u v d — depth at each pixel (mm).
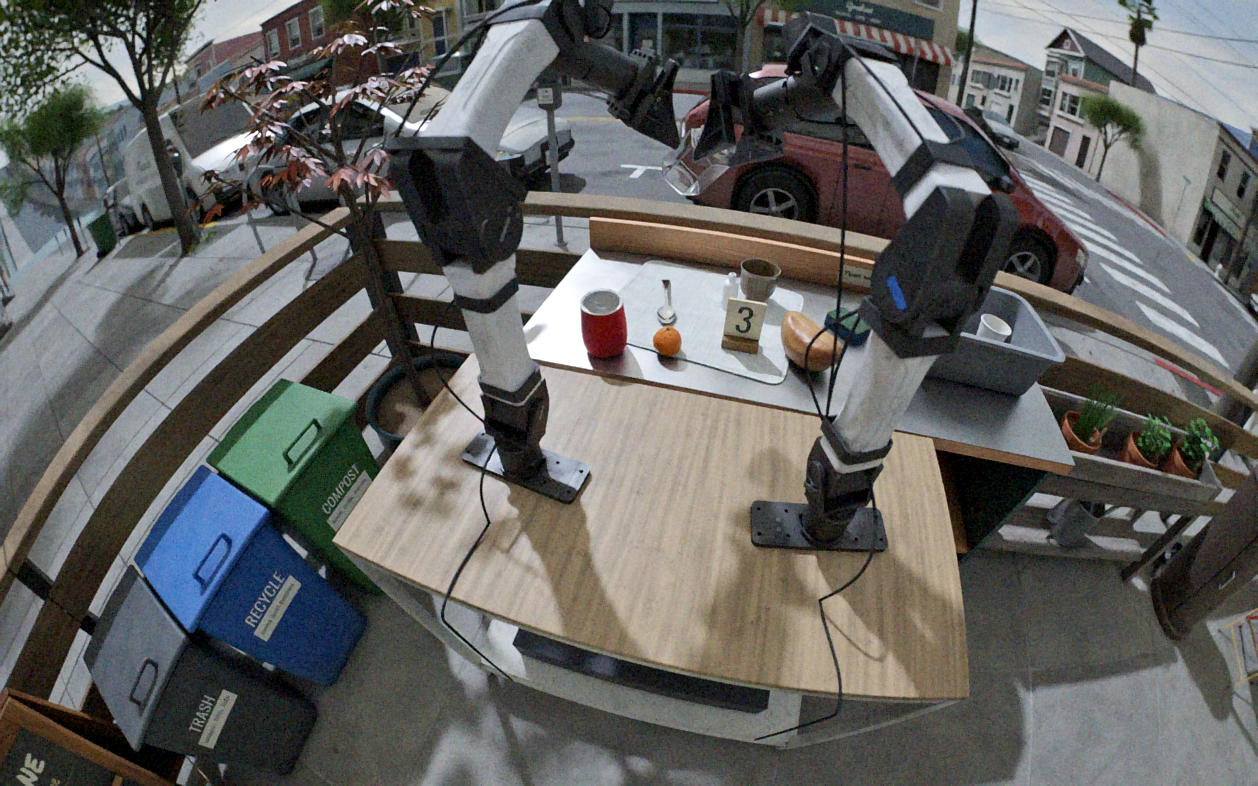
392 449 1372
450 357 1602
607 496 624
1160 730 517
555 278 1460
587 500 618
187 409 892
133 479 707
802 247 1068
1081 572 1215
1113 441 1042
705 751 983
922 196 286
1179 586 838
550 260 1417
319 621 985
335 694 1017
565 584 524
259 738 694
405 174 337
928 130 286
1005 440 700
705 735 1018
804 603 499
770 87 456
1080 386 1082
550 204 1268
